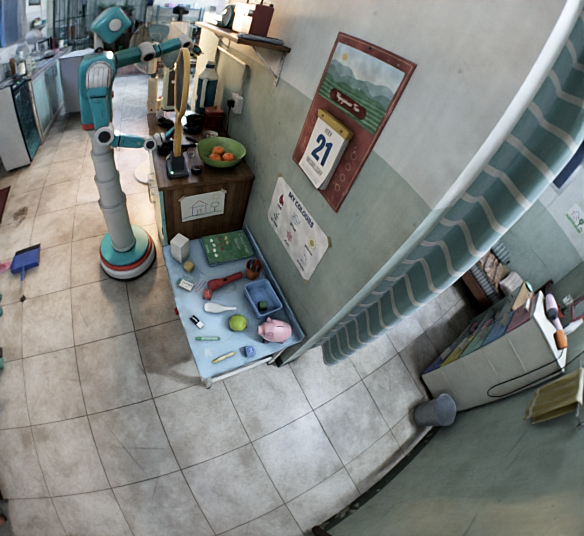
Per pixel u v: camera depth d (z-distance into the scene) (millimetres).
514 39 200
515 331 932
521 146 384
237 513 827
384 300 893
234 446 1056
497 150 391
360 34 463
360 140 574
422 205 479
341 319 972
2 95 1001
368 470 1105
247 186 1159
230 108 1112
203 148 1098
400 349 1692
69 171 1801
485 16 220
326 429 1228
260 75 897
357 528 700
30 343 951
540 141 340
